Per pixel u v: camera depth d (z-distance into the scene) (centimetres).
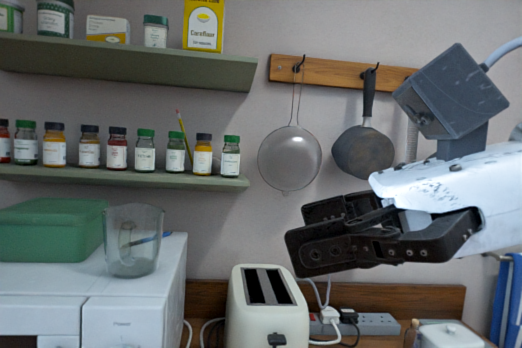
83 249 55.8
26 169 63.8
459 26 87.6
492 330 95.8
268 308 59.7
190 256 87.0
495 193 16.0
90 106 79.7
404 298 93.5
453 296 95.2
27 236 53.3
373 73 79.4
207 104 82.7
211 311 87.5
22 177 69.2
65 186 81.3
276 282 77.6
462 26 87.6
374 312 92.9
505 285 94.5
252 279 78.2
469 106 17.4
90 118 80.0
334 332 83.9
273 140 78.2
